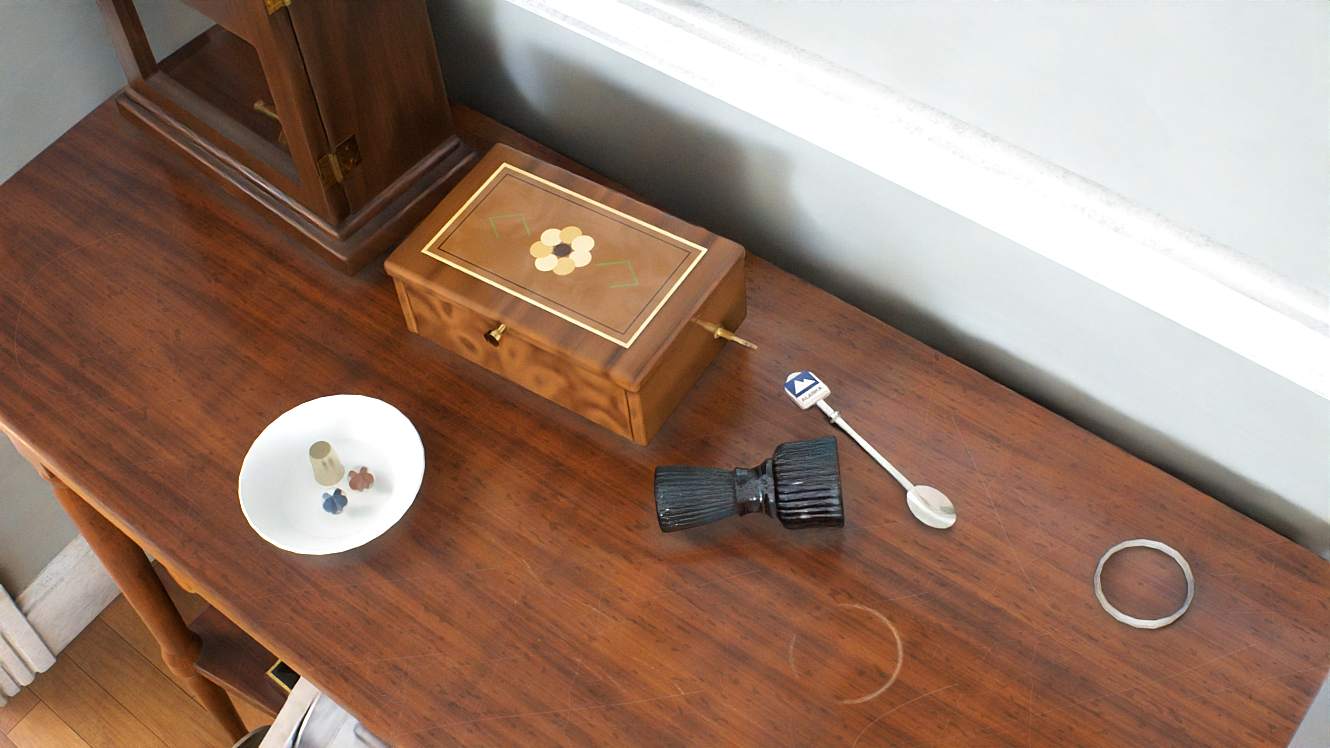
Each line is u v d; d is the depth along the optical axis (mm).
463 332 958
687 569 893
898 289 1002
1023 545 885
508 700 852
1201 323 832
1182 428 912
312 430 957
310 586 905
